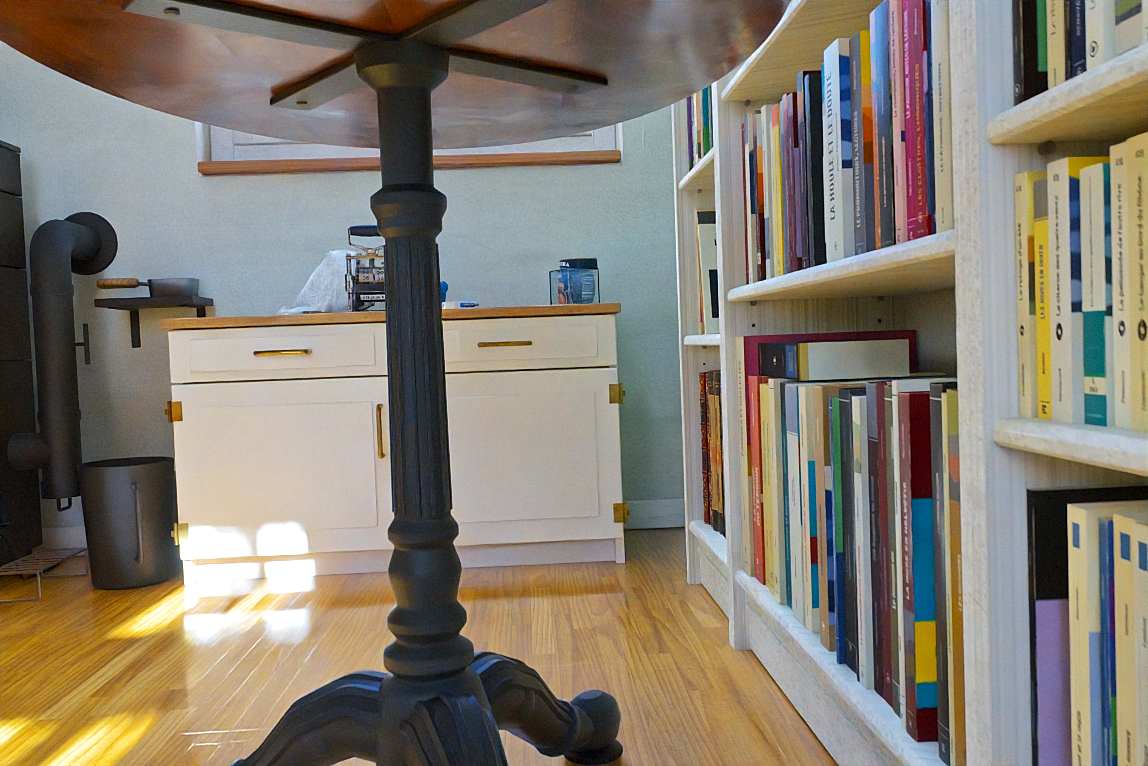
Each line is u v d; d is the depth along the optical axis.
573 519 2.006
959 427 0.664
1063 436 0.550
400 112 0.849
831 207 1.007
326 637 1.588
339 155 2.417
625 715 1.208
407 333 0.857
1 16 0.757
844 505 0.991
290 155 2.410
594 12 0.800
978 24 0.621
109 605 1.849
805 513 1.124
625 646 1.482
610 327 1.996
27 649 1.584
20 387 2.174
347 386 1.972
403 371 0.858
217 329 1.956
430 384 0.862
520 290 2.372
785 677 1.242
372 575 2.014
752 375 1.376
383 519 1.986
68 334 2.129
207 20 0.763
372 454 1.977
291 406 1.965
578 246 2.376
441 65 0.854
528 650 1.480
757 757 1.073
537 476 1.996
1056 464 0.634
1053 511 0.624
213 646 1.562
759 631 1.376
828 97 1.002
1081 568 0.564
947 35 0.726
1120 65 0.483
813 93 1.074
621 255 2.382
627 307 2.387
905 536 0.815
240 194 2.329
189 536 1.967
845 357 1.185
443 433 0.872
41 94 2.297
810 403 1.110
